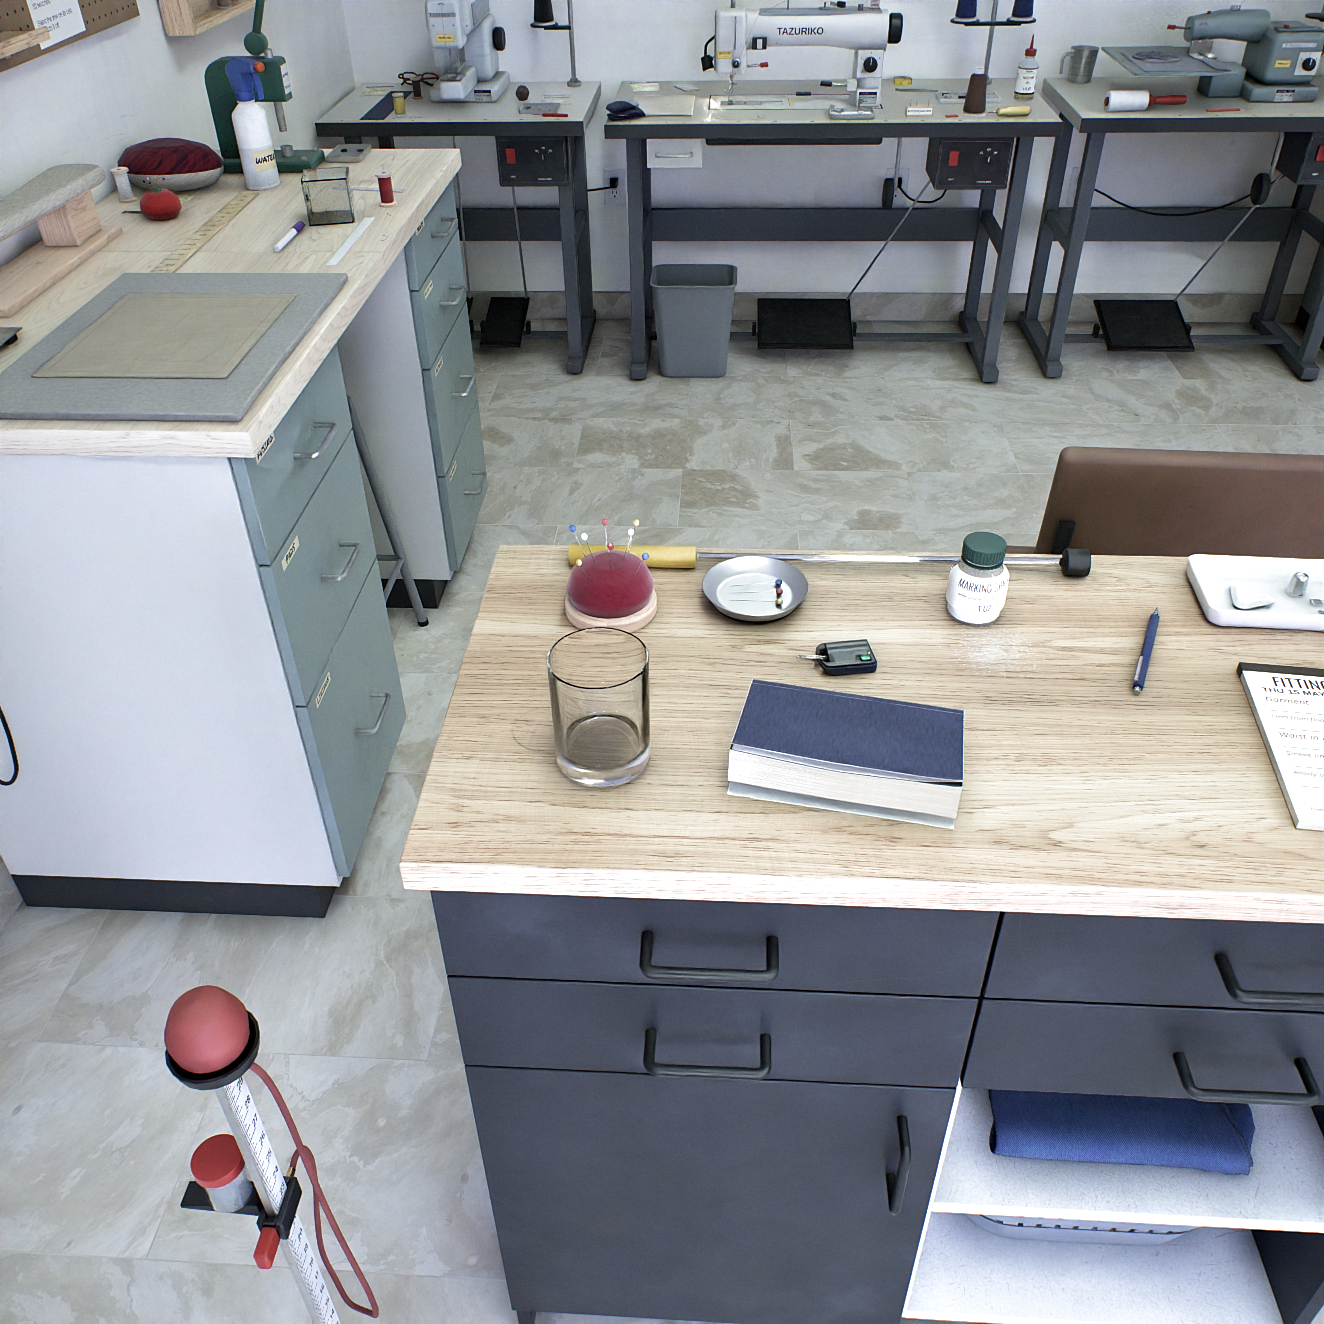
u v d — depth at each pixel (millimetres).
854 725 948
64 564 1560
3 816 1867
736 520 2978
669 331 3579
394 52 3629
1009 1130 1211
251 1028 866
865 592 1164
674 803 932
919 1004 978
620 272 3997
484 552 2880
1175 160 3667
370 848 2093
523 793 944
